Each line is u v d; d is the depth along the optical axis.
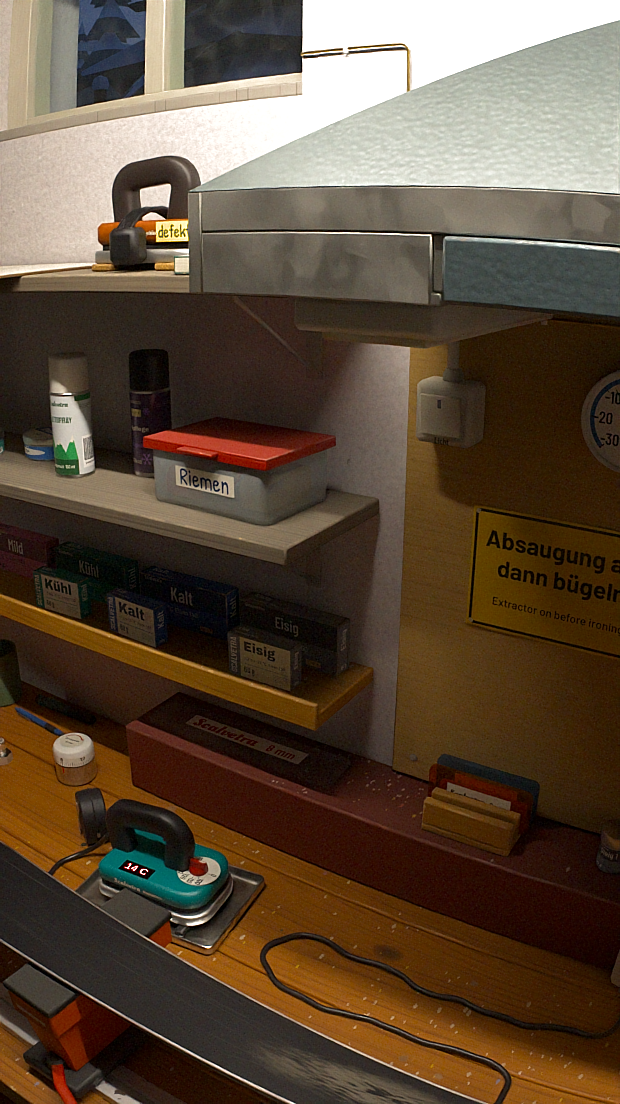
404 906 1.018
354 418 1.013
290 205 0.527
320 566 1.096
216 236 0.563
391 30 0.838
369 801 1.056
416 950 0.947
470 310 0.569
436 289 0.495
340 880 1.066
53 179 1.158
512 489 0.910
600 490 0.857
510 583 0.941
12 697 1.451
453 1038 0.817
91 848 1.089
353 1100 0.590
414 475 0.969
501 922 0.955
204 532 0.919
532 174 0.448
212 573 1.206
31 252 1.222
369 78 0.871
